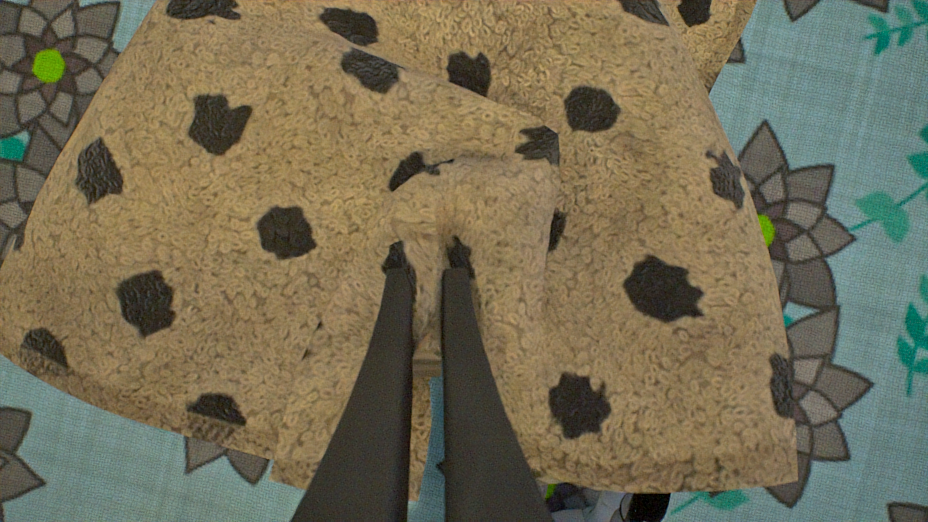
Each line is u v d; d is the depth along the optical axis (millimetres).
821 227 199
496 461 67
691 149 108
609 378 105
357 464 66
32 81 209
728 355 99
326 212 116
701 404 99
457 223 103
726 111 200
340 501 62
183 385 116
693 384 99
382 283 106
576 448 104
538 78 119
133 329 116
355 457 67
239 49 111
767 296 103
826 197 199
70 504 207
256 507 204
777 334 102
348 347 105
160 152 112
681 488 98
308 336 114
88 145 116
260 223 115
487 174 103
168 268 114
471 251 102
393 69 110
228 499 205
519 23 117
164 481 206
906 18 199
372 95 108
